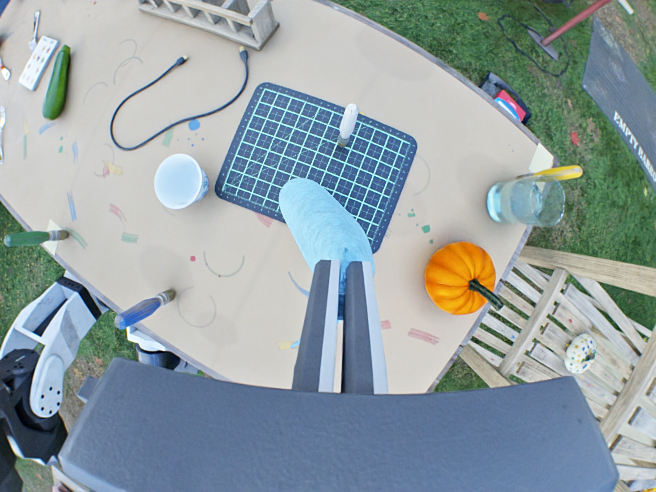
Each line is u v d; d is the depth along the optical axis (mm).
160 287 450
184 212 437
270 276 455
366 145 434
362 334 65
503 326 830
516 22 1067
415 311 472
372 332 66
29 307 400
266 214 441
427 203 451
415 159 442
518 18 1073
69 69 382
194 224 440
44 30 355
